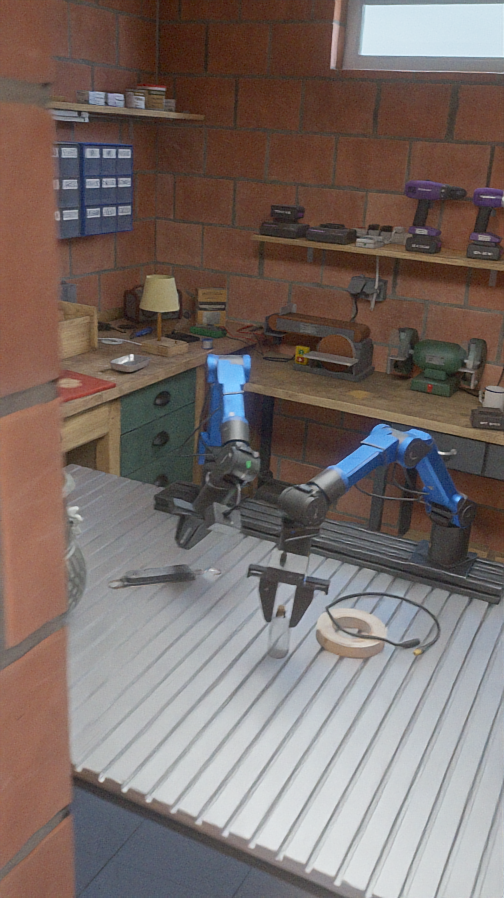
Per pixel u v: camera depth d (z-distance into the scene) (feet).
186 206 11.990
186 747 4.232
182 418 10.415
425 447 5.173
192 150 11.690
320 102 10.630
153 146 11.868
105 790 4.118
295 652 5.126
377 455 5.002
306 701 4.625
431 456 5.360
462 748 4.338
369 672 4.912
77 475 7.405
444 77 9.842
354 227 10.899
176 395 10.165
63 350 9.705
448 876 3.621
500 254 9.504
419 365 10.446
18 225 1.762
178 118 10.913
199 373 10.551
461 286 10.463
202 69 11.267
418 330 10.892
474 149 9.920
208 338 10.651
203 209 11.874
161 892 6.427
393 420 9.648
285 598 5.642
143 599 5.525
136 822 7.059
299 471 12.384
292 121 10.881
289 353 11.891
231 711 4.509
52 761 2.320
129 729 4.327
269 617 4.902
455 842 3.800
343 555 6.159
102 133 10.827
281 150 11.064
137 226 11.936
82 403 8.377
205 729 4.419
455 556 5.901
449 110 9.924
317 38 10.417
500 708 4.728
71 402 8.247
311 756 4.217
